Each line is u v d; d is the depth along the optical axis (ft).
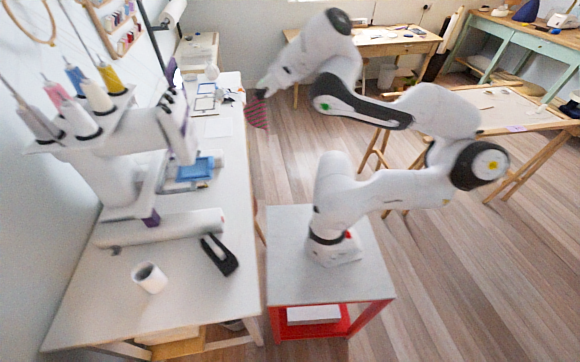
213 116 5.074
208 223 2.941
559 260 5.493
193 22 9.273
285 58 1.885
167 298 2.569
